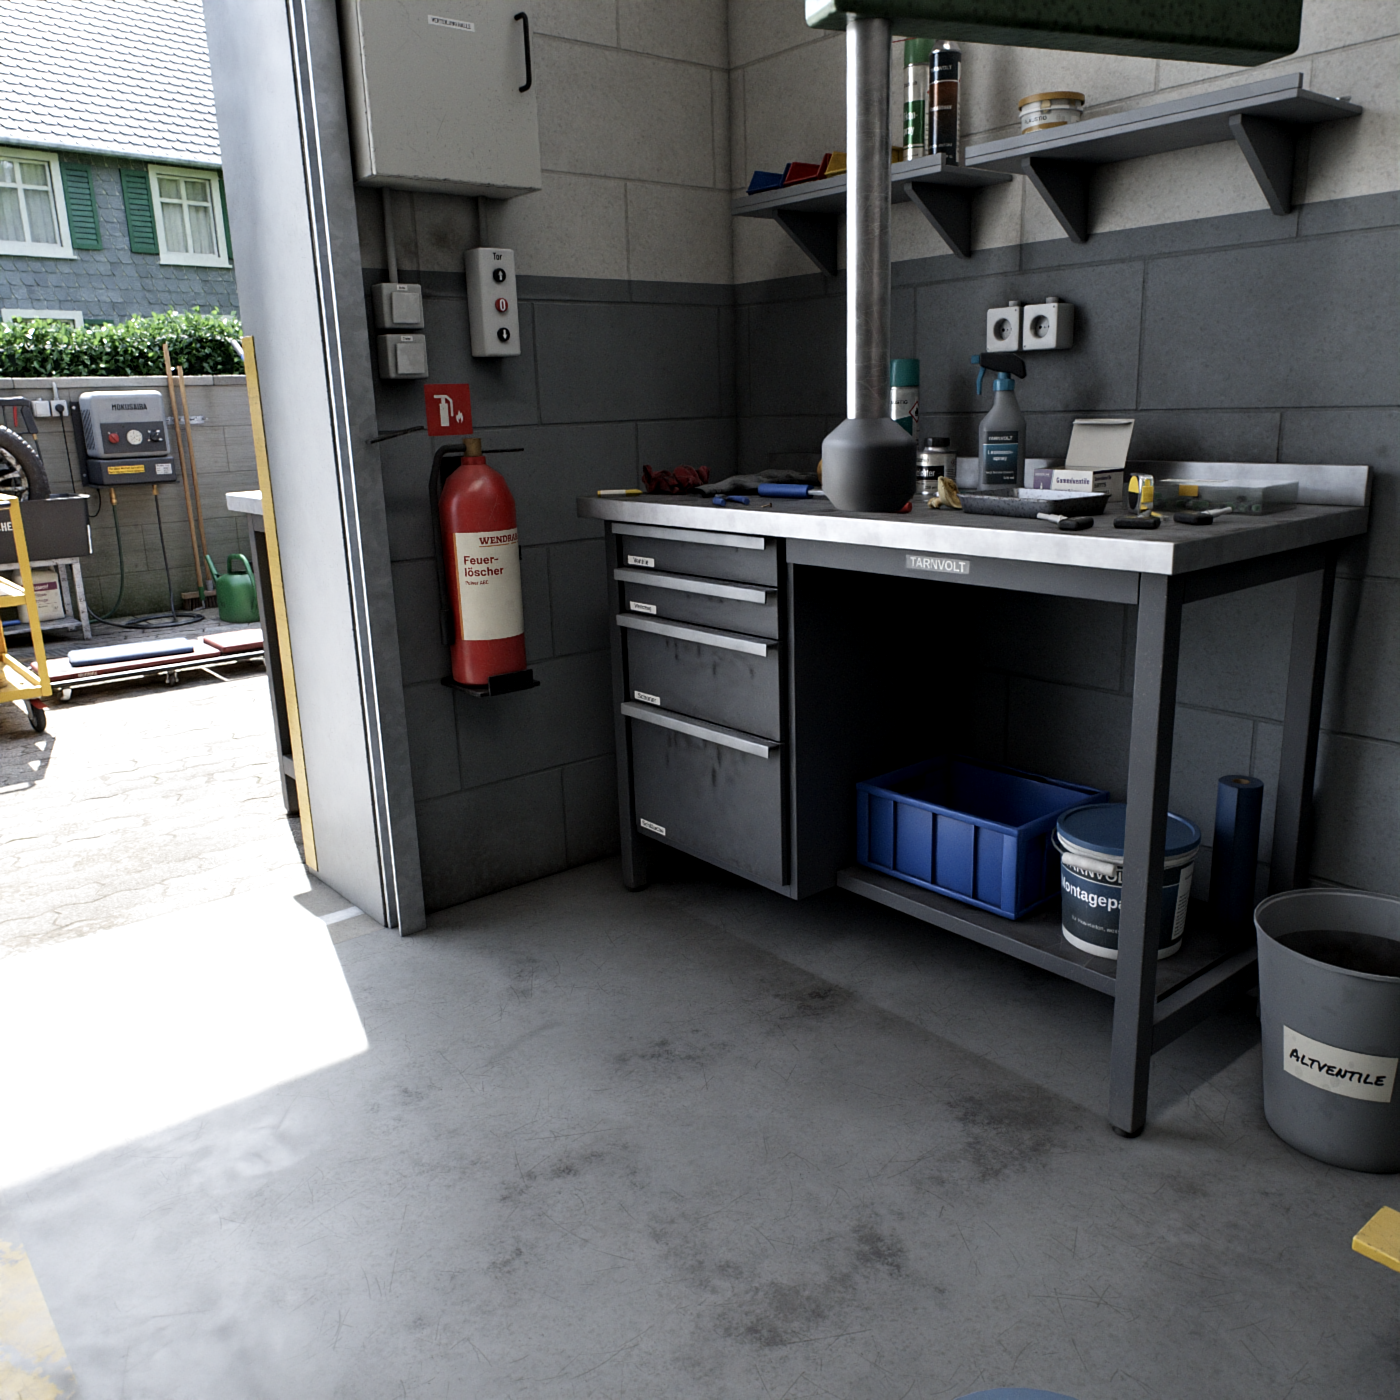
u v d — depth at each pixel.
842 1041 1.970
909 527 1.732
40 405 5.920
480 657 2.328
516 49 2.168
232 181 2.355
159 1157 1.721
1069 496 1.821
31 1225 1.584
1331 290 1.759
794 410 2.668
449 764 2.487
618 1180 1.637
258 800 3.293
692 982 2.186
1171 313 1.954
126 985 2.244
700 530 2.143
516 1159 1.690
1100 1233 1.505
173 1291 1.457
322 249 2.125
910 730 2.308
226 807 3.244
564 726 2.657
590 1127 1.759
